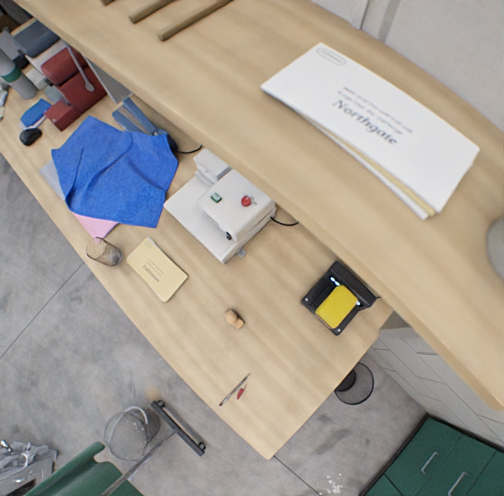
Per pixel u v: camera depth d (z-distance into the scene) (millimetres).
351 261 198
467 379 187
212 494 1408
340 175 197
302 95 197
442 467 1067
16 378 1481
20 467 1168
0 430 1414
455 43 191
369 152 188
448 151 192
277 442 647
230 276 718
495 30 164
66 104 773
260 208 634
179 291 708
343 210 191
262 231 743
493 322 179
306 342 694
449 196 197
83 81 737
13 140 795
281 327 699
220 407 659
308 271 726
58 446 1417
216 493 1410
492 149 210
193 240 734
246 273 721
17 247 1644
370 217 191
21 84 775
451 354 179
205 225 700
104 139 776
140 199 740
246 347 687
